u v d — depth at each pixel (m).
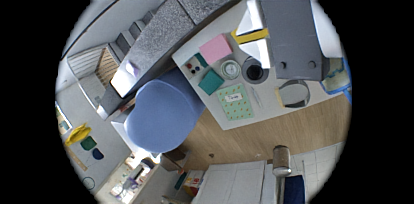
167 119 0.639
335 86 0.350
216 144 2.074
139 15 1.808
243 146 1.863
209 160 2.430
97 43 1.628
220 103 0.695
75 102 1.913
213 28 0.508
